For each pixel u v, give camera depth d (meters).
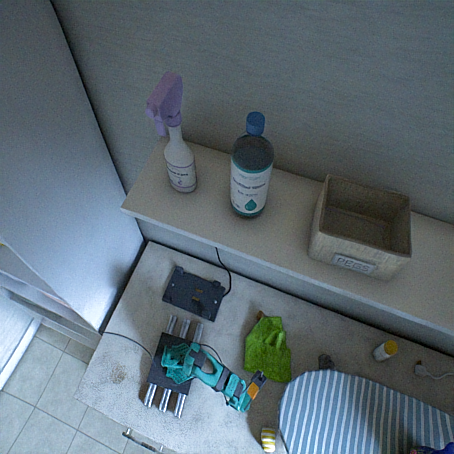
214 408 0.997
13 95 0.574
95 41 0.650
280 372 1.034
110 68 0.692
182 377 1.000
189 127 0.739
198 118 0.707
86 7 0.596
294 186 0.705
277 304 1.157
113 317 1.136
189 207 0.678
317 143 0.638
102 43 0.647
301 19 0.475
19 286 1.298
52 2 0.618
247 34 0.525
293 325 1.121
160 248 1.269
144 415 0.986
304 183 0.709
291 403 0.902
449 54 0.440
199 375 0.800
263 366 1.052
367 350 1.080
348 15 0.447
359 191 0.611
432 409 0.892
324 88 0.546
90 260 0.969
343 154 0.635
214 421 0.979
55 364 1.912
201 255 1.243
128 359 1.067
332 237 0.547
